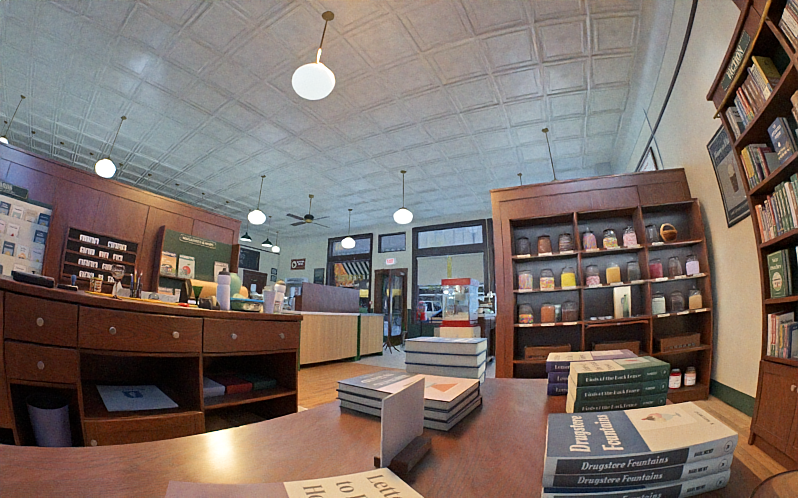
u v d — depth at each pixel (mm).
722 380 1361
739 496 78
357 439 436
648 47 2029
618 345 2090
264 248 11282
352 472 324
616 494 177
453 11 2277
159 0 1764
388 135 4555
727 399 1210
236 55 2760
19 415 481
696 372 1753
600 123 3648
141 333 1003
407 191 6809
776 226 689
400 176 6048
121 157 4621
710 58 1139
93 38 1841
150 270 2669
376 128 4355
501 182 6078
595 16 1949
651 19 1687
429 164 5484
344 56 2940
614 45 2230
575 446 237
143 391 1201
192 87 3135
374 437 448
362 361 5471
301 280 10827
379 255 9519
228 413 1848
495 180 5977
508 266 3046
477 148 4784
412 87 3455
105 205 2229
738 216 1273
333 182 6380
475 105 3706
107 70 2398
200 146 4648
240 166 5505
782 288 634
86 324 788
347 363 5182
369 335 5937
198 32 2307
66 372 665
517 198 3118
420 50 2820
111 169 3231
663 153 2631
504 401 627
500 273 3064
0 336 435
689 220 2048
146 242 2642
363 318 5819
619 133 3750
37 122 2746
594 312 2482
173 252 2916
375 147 4915
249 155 5109
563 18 2096
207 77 3016
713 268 1732
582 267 2629
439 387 582
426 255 8814
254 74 3100
